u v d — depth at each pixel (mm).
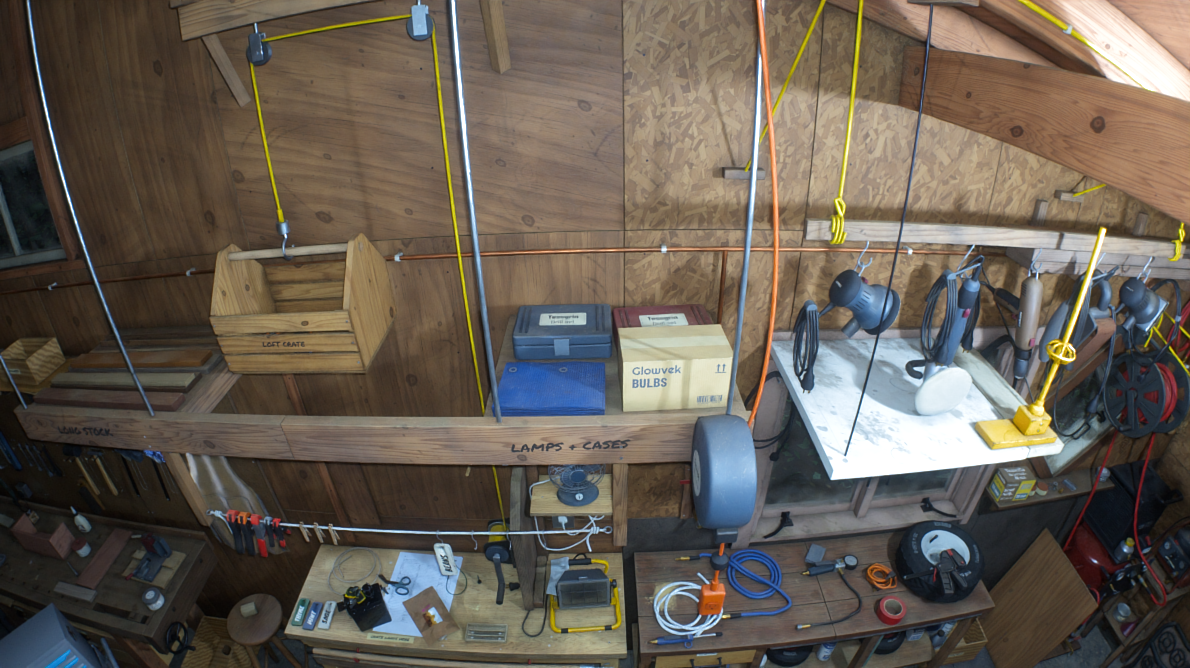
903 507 2397
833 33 1351
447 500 2220
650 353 1305
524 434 1271
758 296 1761
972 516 2346
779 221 1634
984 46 1291
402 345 1850
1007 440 1286
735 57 1397
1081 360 1329
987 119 1046
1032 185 1540
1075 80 757
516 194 1596
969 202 1582
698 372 1297
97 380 1428
